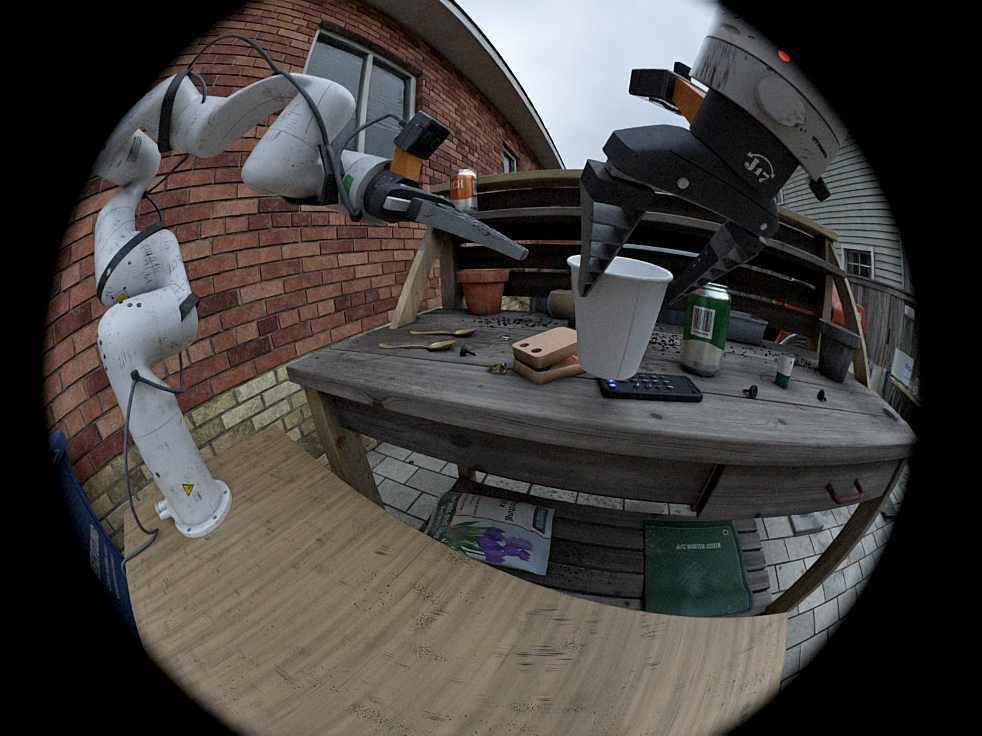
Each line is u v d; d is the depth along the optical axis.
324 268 1.183
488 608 0.187
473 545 0.692
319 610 0.163
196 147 0.113
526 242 4.276
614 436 0.223
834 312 0.647
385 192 0.179
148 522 0.152
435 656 0.140
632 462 0.274
